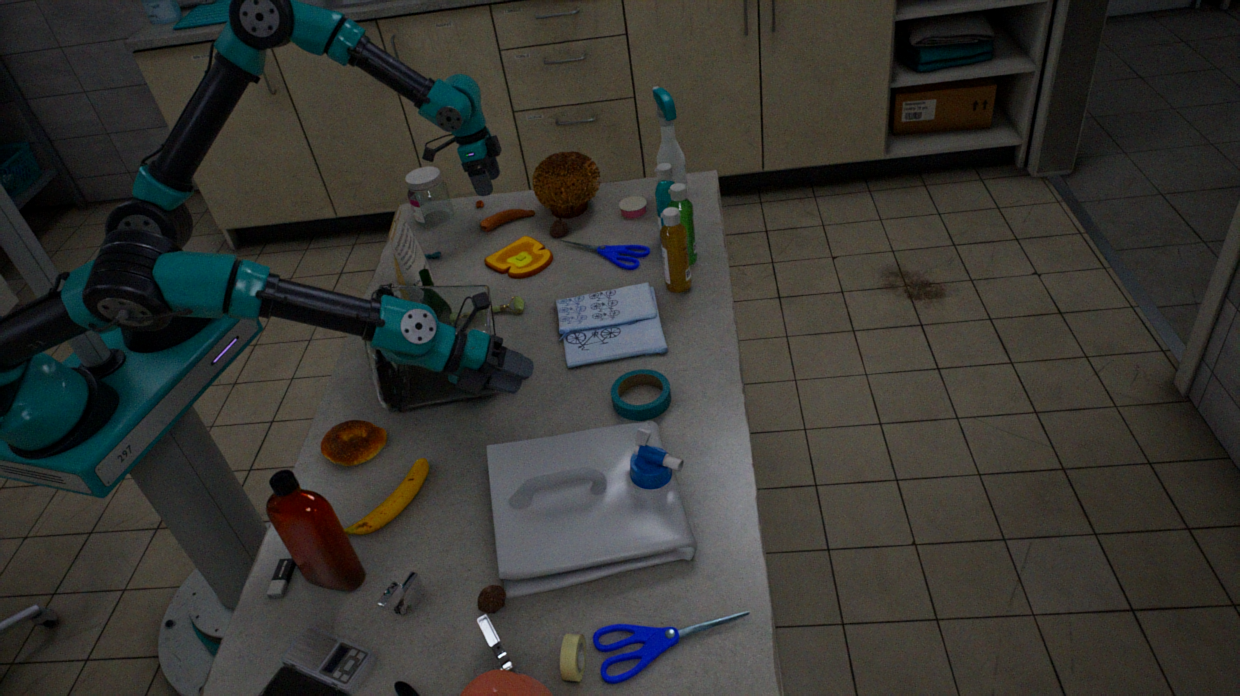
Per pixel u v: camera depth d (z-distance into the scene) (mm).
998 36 3289
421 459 1390
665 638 1096
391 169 3386
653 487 1240
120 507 2586
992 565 2032
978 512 2149
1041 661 1841
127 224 1649
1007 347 2579
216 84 1617
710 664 1074
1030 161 3255
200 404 2908
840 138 3238
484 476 1369
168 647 2122
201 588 2127
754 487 1277
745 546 1200
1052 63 2987
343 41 1616
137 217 1647
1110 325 2589
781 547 2152
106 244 1161
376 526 1301
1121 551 2012
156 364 1681
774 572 2100
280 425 2769
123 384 1646
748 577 1161
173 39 3065
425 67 3119
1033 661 1843
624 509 1230
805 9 2944
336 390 1585
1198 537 2012
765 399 2554
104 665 2165
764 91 3133
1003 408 2398
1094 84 3733
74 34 3702
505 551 1181
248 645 1190
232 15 1565
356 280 3361
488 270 1818
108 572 2397
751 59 3060
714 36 3013
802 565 2104
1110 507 2107
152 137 3998
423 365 1340
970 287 2814
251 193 3476
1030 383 2455
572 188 1866
